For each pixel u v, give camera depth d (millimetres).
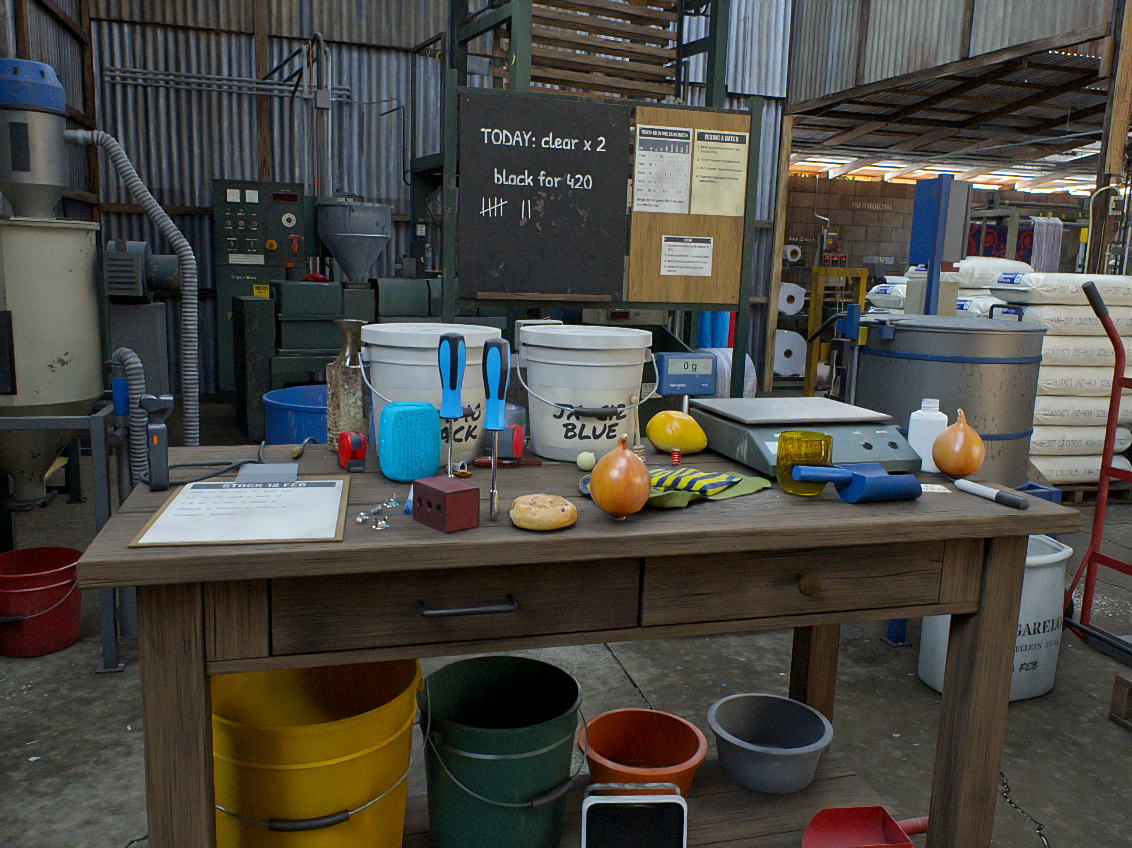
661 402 4581
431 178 6952
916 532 1237
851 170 13767
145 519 1115
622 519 1176
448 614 1082
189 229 7227
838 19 7566
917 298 3546
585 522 1168
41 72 2518
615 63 5952
